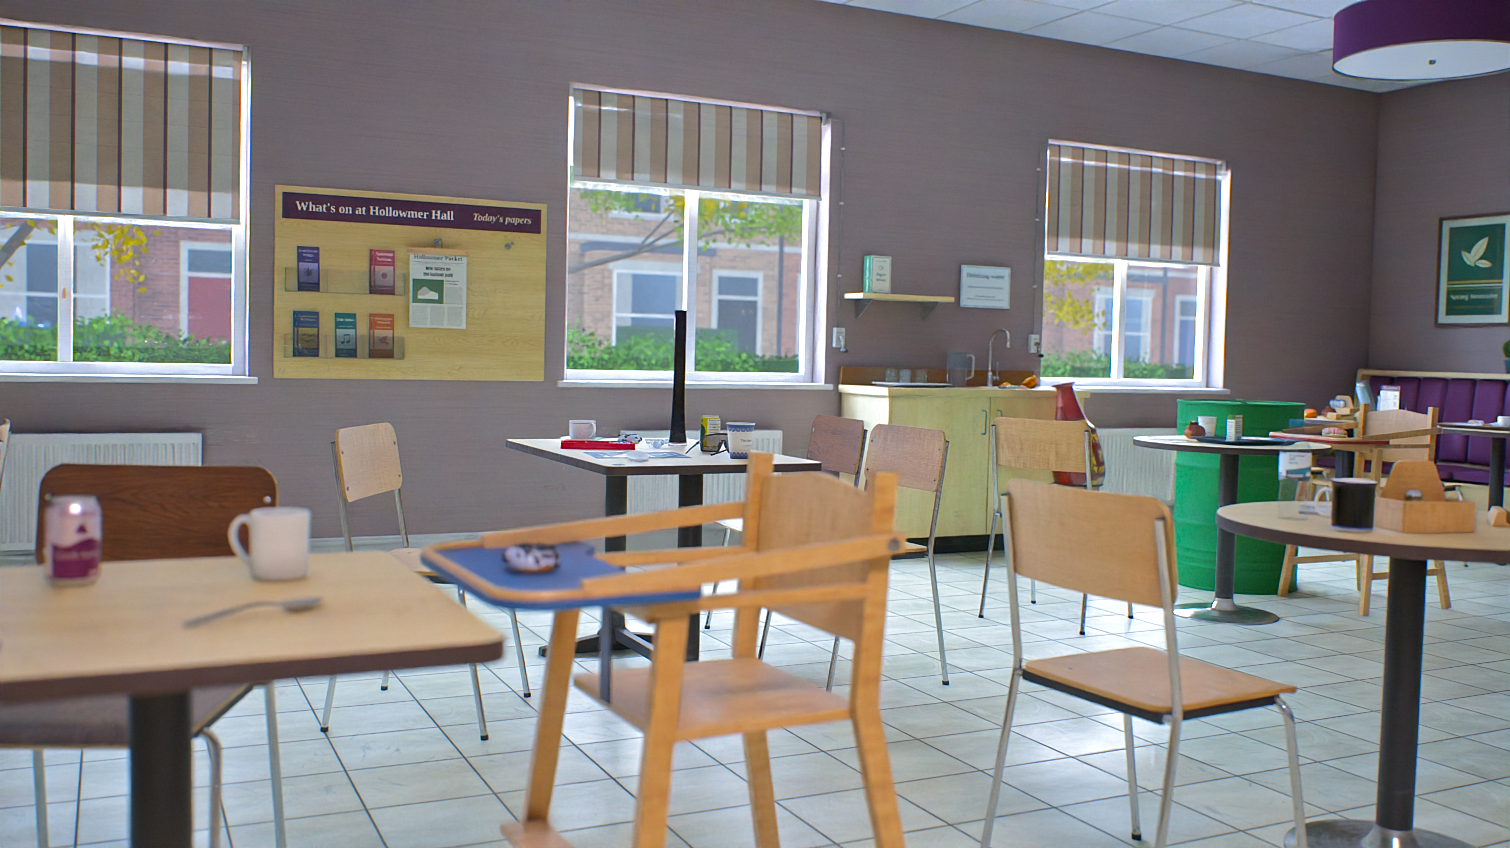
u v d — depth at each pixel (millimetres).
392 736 3574
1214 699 2424
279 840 2518
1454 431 7240
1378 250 9171
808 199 7216
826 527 2045
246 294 6035
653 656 1757
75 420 5660
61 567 1714
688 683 2049
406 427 6294
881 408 6946
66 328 5752
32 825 2843
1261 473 6067
